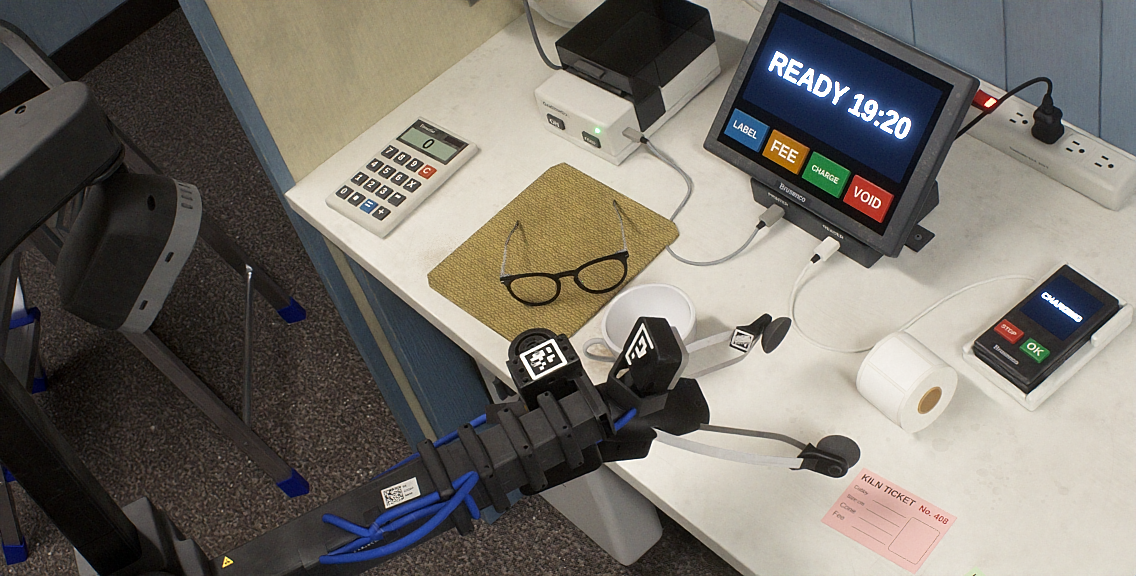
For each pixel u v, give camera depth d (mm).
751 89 1576
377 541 1115
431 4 1857
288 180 1833
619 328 1524
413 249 1719
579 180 1722
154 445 2643
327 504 1128
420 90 1910
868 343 1479
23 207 906
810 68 1528
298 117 1802
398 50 1857
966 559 1295
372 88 1859
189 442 2628
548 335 1211
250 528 2468
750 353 1505
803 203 1524
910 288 1512
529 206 1713
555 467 1200
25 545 2528
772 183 1551
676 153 1722
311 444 2559
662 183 1695
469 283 1655
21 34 2180
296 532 1117
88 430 2707
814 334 1502
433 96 1895
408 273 1695
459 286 1655
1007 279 1489
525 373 1160
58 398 2782
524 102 1845
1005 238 1525
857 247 1526
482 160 1792
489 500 1140
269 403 2645
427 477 1124
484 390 2193
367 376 2633
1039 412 1377
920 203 1445
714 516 1389
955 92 1416
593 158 1749
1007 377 1387
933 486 1353
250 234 2958
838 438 1293
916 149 1440
